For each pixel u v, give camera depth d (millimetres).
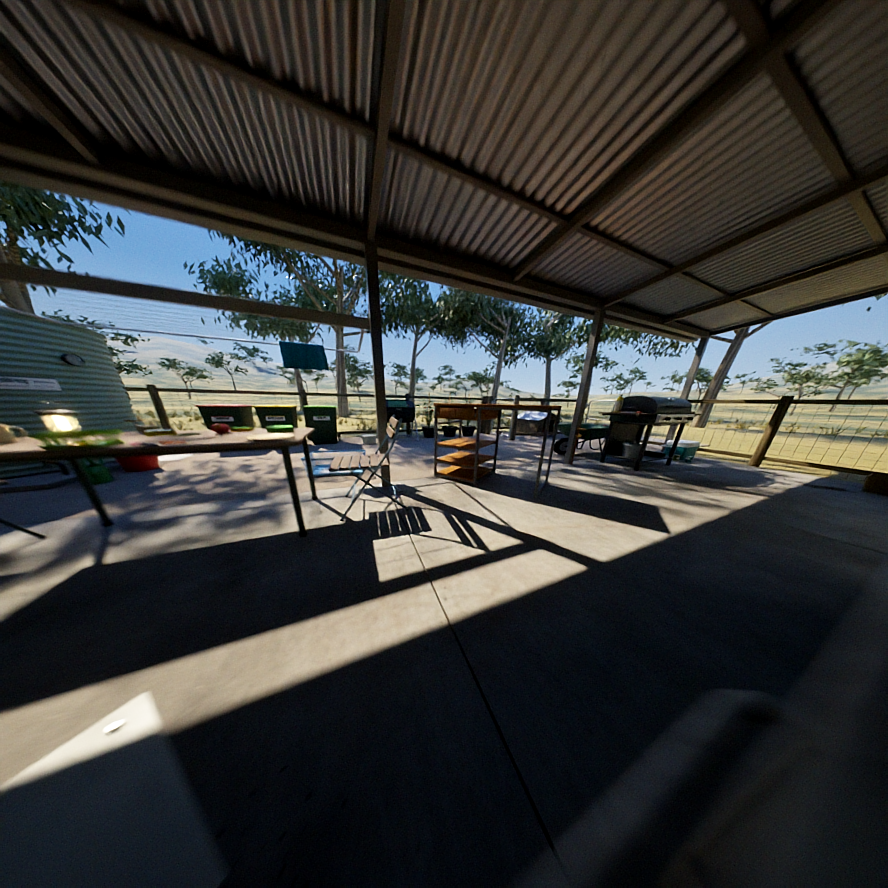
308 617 817
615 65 818
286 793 452
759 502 1903
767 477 2601
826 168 1158
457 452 2646
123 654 688
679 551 1235
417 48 767
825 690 83
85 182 1116
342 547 1209
